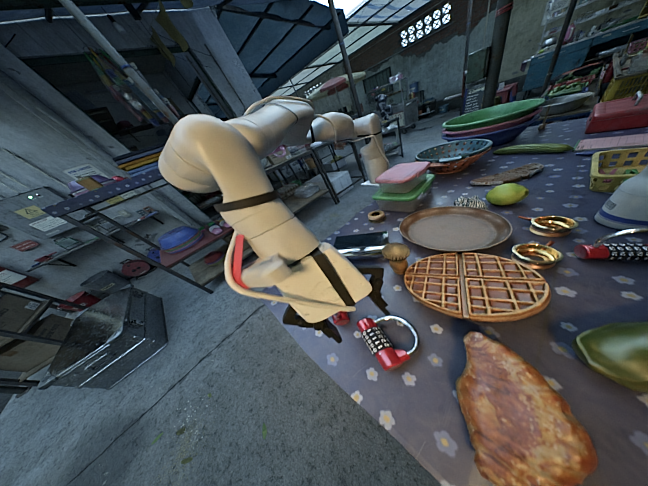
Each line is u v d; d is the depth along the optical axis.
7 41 1.553
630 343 0.173
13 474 0.899
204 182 0.189
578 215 0.362
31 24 1.598
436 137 3.525
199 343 1.206
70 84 2.964
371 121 0.634
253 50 3.643
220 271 1.636
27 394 1.321
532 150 0.605
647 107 0.514
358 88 6.676
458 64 4.808
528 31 3.874
